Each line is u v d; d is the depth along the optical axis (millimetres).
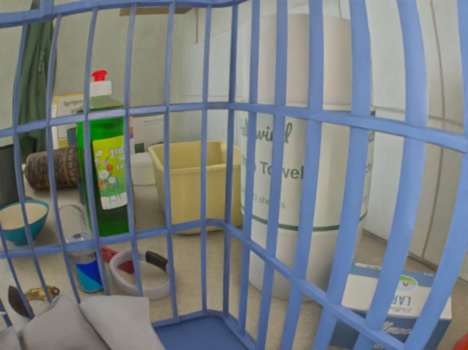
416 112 87
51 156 162
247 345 190
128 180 186
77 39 1056
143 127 769
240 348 190
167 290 252
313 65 130
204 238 216
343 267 120
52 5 138
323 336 128
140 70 1229
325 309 129
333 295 124
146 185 570
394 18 264
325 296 130
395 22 265
